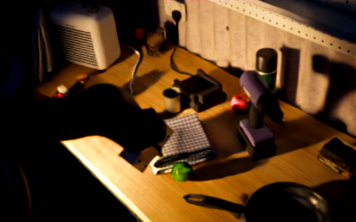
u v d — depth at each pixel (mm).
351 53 1109
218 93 1397
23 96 758
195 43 1672
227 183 1159
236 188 1144
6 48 1653
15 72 732
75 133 813
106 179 1209
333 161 1148
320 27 1022
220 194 1132
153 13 1788
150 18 1845
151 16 1803
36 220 1602
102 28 1528
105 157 1273
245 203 1103
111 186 1203
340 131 1281
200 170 1204
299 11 1097
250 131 1206
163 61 1657
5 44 1643
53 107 817
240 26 1435
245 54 1484
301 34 1205
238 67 1535
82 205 2074
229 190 1140
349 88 1213
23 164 1556
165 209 1108
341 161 1129
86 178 1946
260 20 1300
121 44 1774
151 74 1594
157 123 871
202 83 1473
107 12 1541
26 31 1668
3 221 742
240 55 1503
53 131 815
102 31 1532
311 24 1038
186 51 1700
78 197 2115
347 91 1226
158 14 1784
